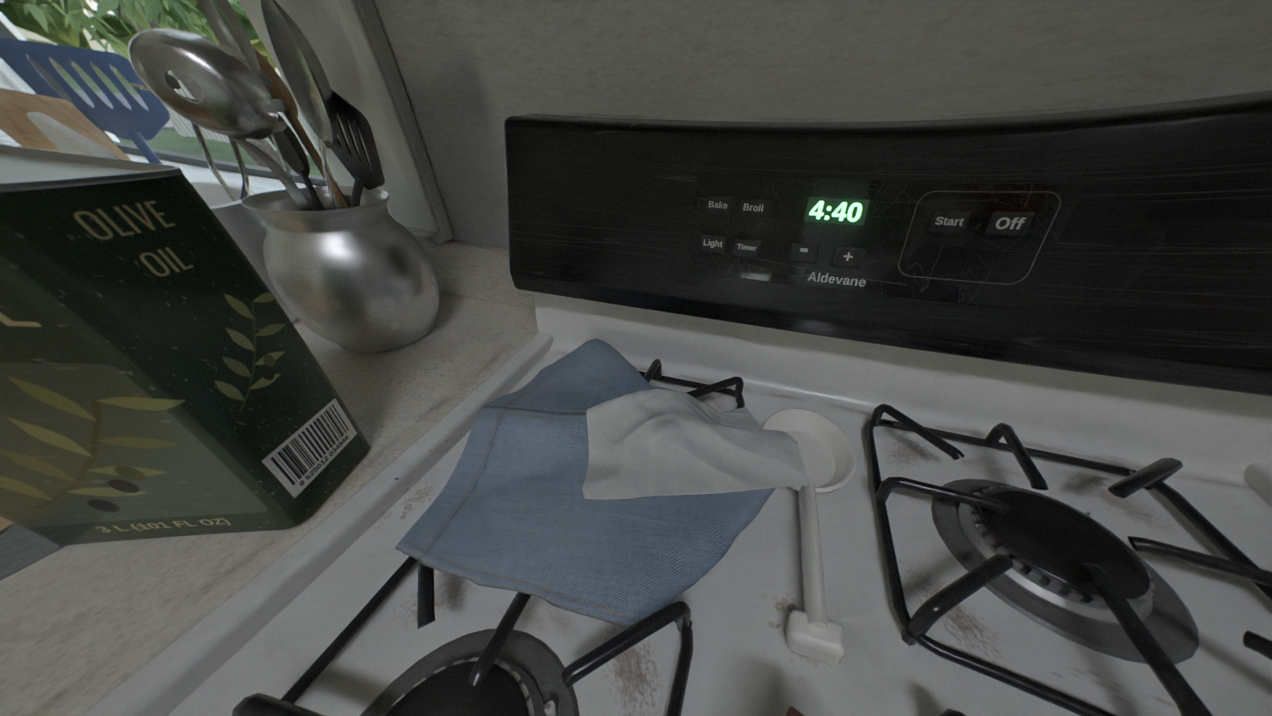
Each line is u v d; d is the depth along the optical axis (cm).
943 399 45.9
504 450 36.8
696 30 41.9
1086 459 41.4
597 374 45.4
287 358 32.7
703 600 30.8
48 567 33.6
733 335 49.8
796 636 27.2
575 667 24.0
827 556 33.7
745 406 48.9
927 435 39.7
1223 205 32.2
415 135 56.6
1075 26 35.7
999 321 37.1
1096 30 35.6
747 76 42.6
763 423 43.0
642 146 41.6
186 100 35.9
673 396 40.0
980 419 45.8
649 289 45.5
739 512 31.5
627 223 44.2
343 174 63.3
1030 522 34.0
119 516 32.7
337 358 54.6
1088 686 28.2
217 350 28.4
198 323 27.4
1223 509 39.3
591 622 29.6
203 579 32.0
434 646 28.7
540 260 48.4
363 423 44.6
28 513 32.2
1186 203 32.5
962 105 39.4
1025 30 36.3
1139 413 41.4
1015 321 36.8
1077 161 33.2
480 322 62.8
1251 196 31.8
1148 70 36.1
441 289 70.5
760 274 41.5
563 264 47.7
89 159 27.4
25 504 31.6
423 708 24.2
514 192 47.0
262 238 56.0
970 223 35.6
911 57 38.6
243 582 31.6
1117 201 33.2
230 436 29.3
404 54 52.5
